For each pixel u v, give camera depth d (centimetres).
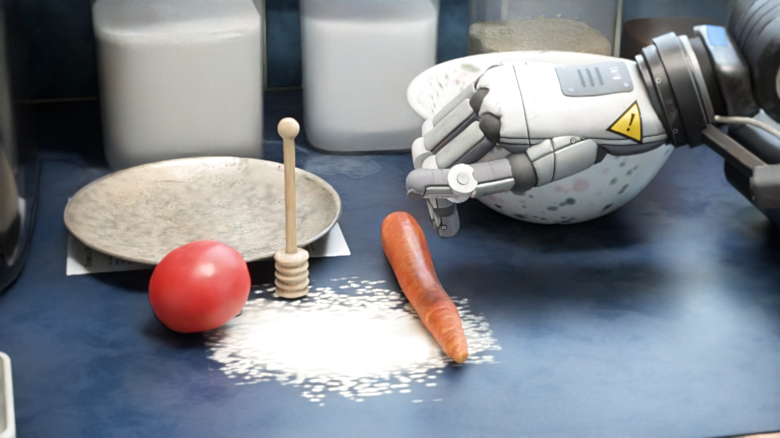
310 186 100.0
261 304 87.3
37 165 101.5
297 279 87.6
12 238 87.8
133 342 83.0
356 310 86.9
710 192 104.5
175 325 81.9
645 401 77.5
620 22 128.3
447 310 82.7
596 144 81.0
